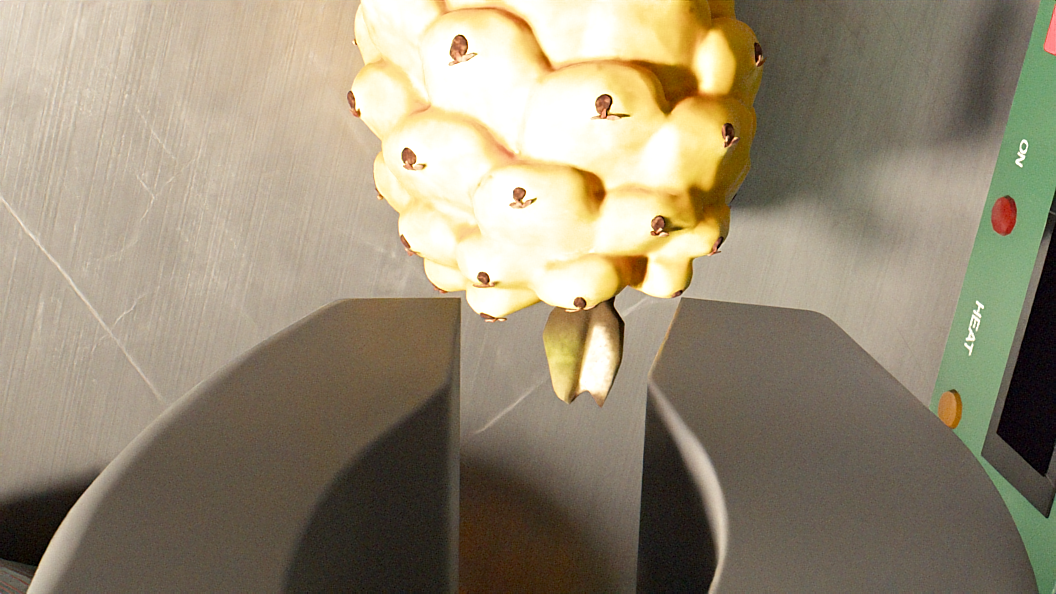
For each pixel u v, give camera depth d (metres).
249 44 0.340
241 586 0.128
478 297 0.319
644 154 0.309
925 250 0.424
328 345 0.169
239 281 0.352
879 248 0.418
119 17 0.328
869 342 0.424
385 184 0.321
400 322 0.176
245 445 0.146
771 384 0.168
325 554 0.142
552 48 0.304
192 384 0.353
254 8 0.339
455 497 0.183
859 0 0.398
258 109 0.344
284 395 0.157
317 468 0.144
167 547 0.131
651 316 0.396
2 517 0.343
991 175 0.427
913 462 0.155
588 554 0.404
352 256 0.361
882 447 0.157
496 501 0.390
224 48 0.338
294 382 0.160
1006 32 0.418
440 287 0.329
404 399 0.158
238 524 0.135
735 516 0.143
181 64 0.336
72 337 0.340
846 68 0.401
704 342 0.177
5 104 0.324
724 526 0.141
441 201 0.312
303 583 0.136
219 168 0.344
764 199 0.401
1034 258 0.384
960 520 0.146
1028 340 0.380
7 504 0.343
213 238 0.347
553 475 0.395
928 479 0.152
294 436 0.149
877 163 0.412
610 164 0.307
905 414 0.165
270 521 0.136
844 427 0.160
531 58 0.302
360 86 0.315
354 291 0.363
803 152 0.402
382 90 0.311
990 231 0.400
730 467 0.150
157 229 0.342
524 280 0.311
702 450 0.153
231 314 0.353
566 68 0.303
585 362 0.326
